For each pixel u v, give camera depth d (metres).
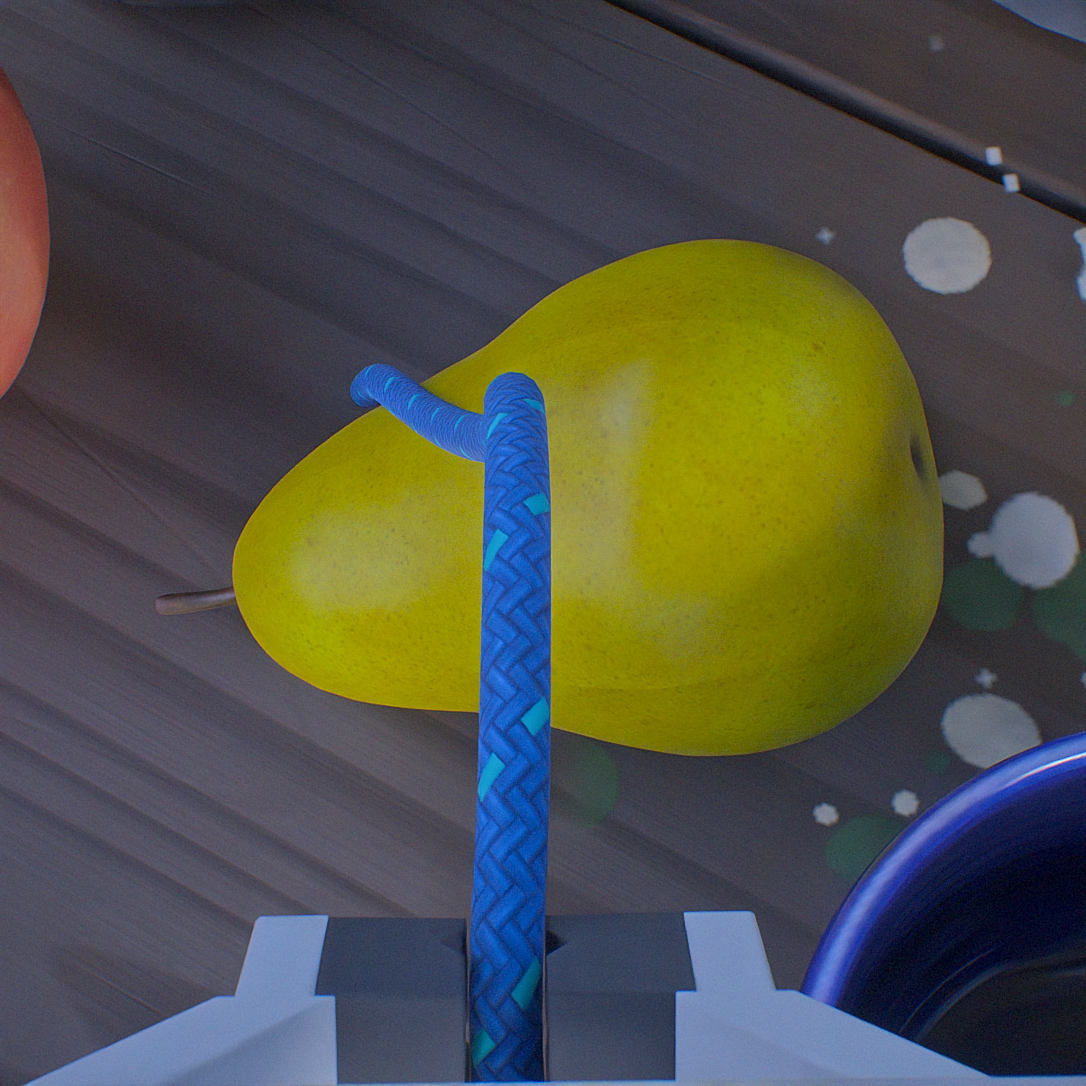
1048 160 0.370
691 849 0.338
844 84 0.377
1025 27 0.378
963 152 0.374
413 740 0.346
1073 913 0.316
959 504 0.351
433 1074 0.157
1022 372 0.358
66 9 0.393
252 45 0.388
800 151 0.374
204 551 0.359
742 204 0.371
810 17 0.382
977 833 0.267
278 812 0.344
